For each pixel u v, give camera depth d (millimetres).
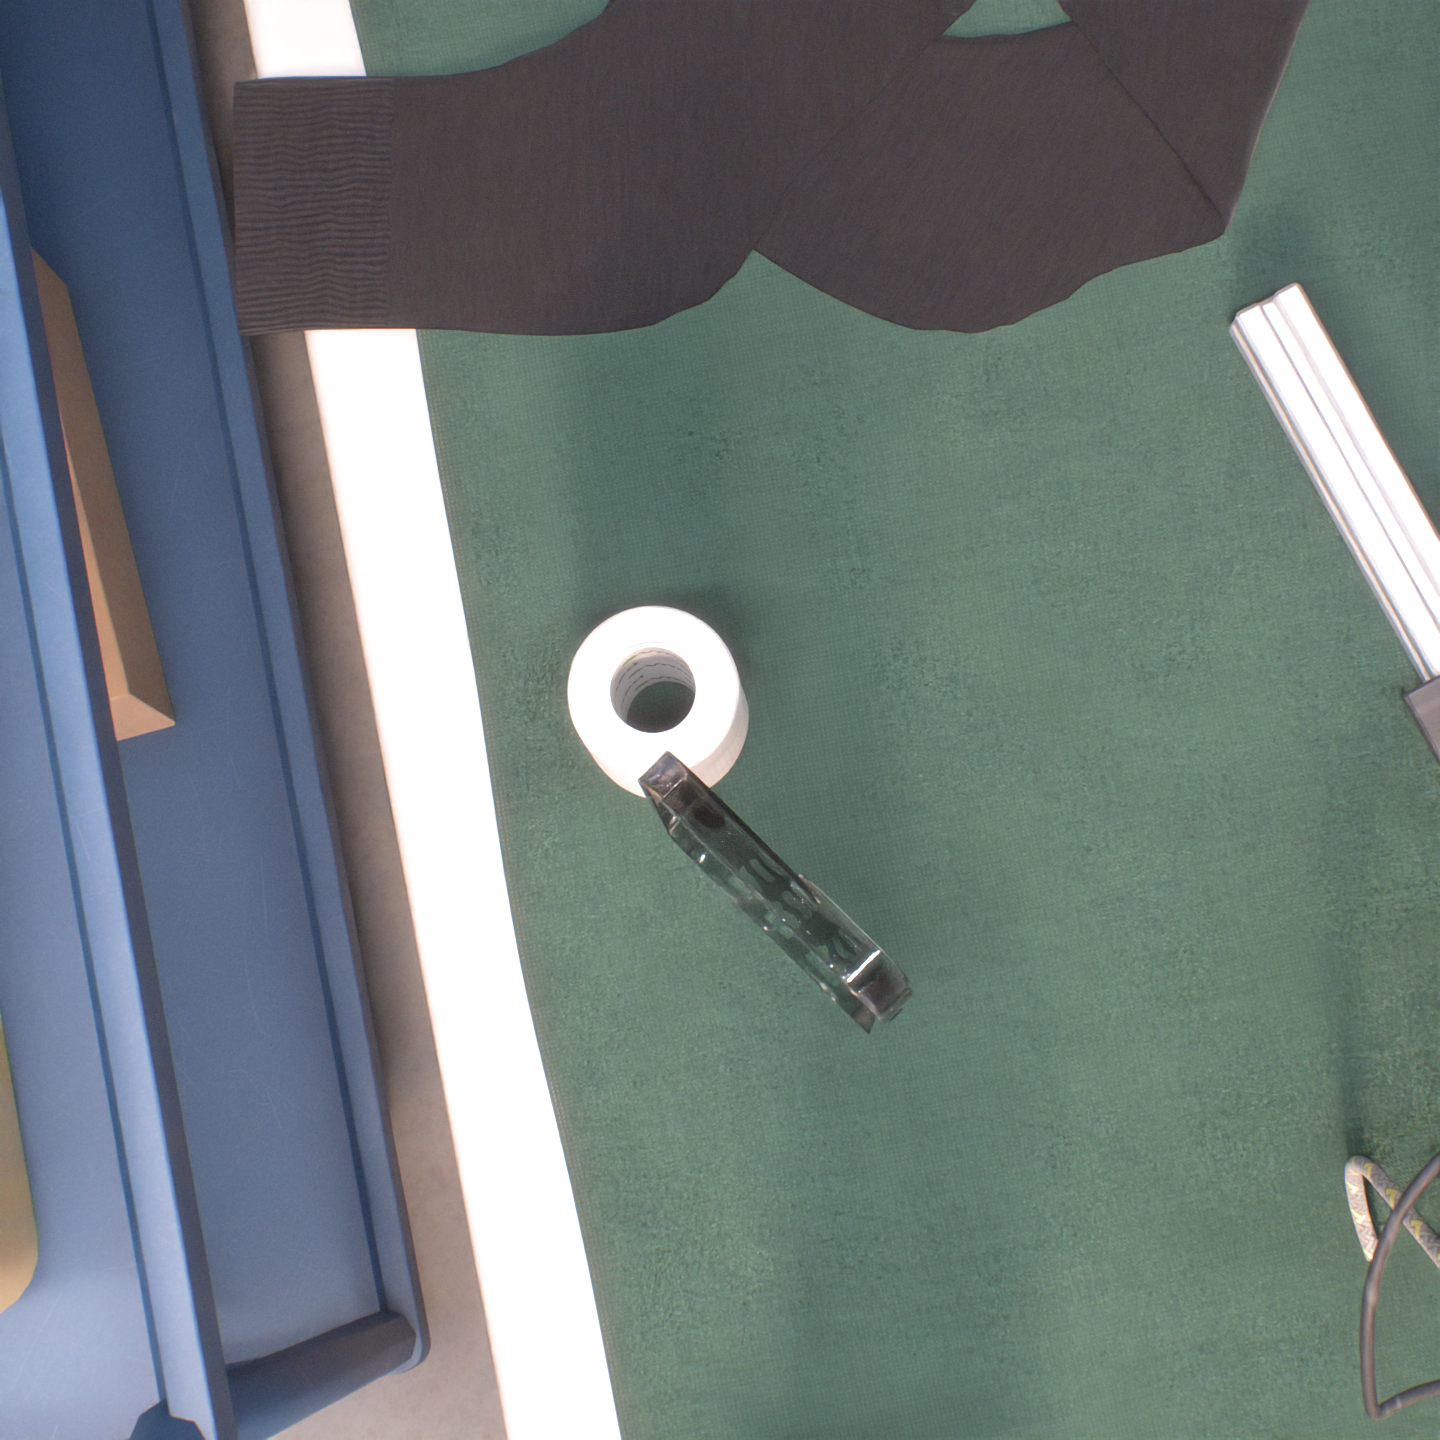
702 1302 1015
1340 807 1030
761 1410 1011
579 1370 1015
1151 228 1051
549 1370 1015
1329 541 1040
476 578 1043
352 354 1054
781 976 1027
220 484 1629
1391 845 1029
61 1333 1058
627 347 1051
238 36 1832
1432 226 1052
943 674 1038
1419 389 1046
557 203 1055
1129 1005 1024
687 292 1051
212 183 1630
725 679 962
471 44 1064
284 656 1600
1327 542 1040
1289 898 1027
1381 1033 1022
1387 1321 1011
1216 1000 1024
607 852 1032
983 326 1049
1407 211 1053
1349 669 1035
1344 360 1047
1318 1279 1013
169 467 1630
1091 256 1051
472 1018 1028
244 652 1619
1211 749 1033
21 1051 1069
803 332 1051
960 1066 1023
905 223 1052
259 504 1609
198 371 1636
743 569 1042
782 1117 1022
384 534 1047
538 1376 1015
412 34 1065
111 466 1628
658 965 1028
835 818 1033
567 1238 1020
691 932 1029
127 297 1641
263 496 1610
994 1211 1017
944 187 1054
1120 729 1035
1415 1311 1012
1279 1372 1010
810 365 1050
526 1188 1022
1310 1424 1008
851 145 1056
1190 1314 1013
